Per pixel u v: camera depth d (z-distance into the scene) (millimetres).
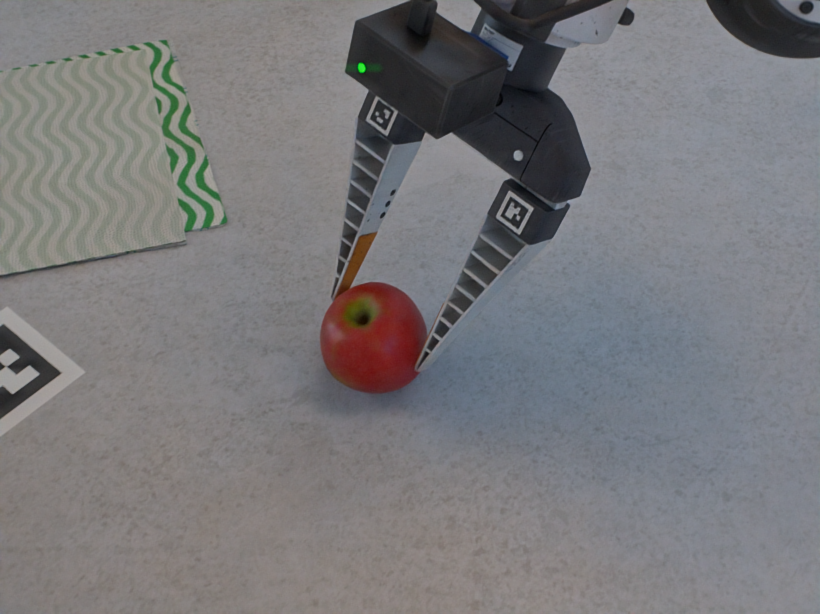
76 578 671
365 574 674
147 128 913
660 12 1024
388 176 703
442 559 681
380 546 686
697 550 686
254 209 863
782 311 805
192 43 989
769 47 526
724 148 911
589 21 596
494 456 727
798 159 904
